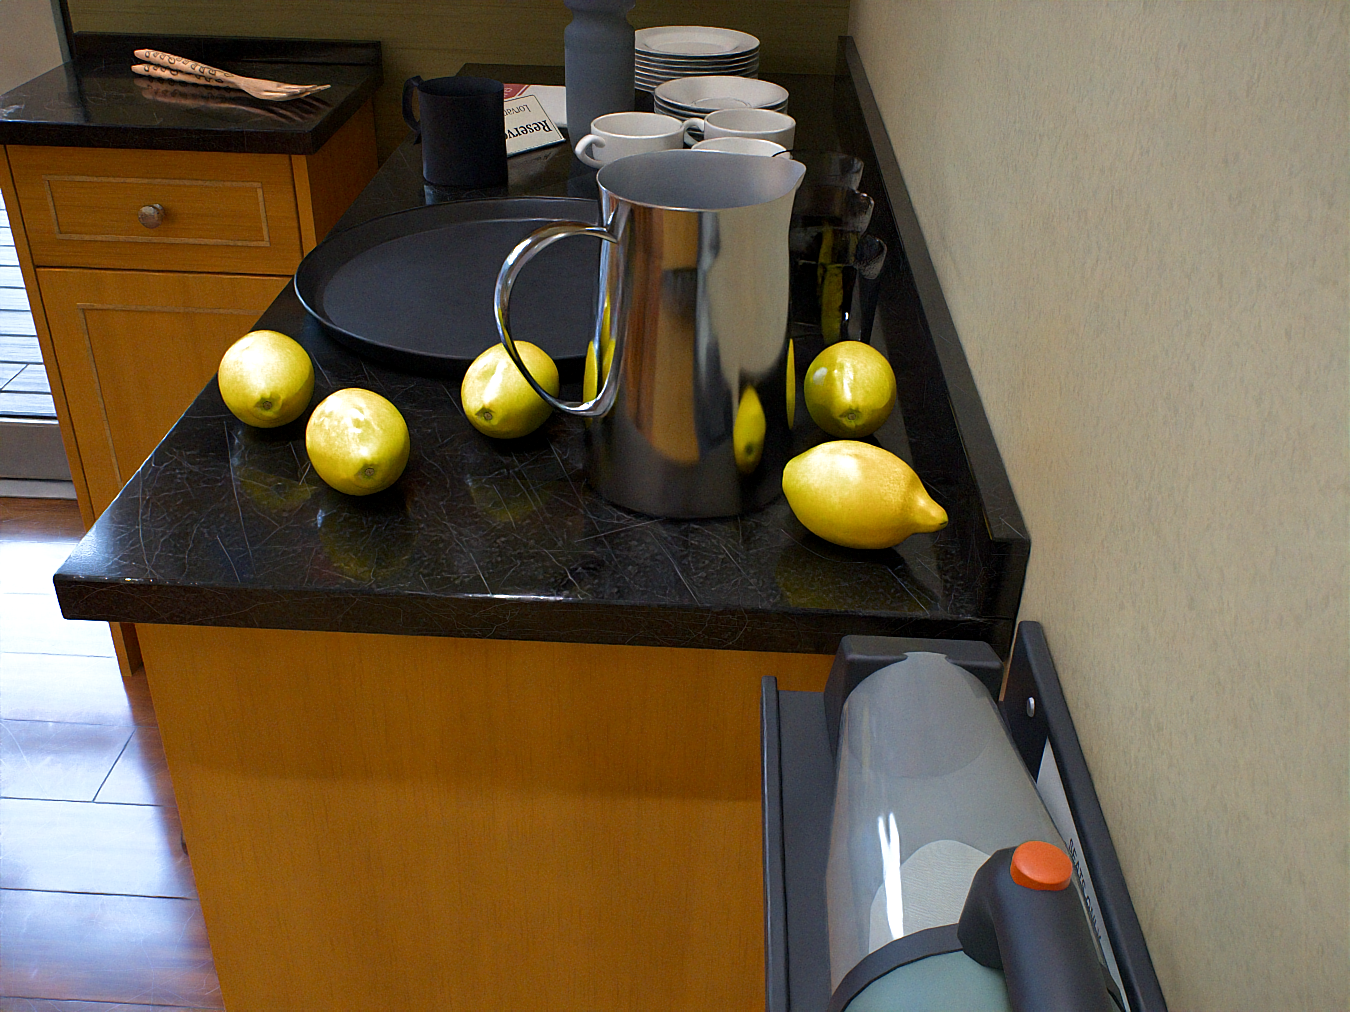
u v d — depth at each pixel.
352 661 0.752
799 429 0.871
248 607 0.711
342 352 0.961
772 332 0.735
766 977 0.519
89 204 1.627
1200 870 0.428
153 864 1.694
